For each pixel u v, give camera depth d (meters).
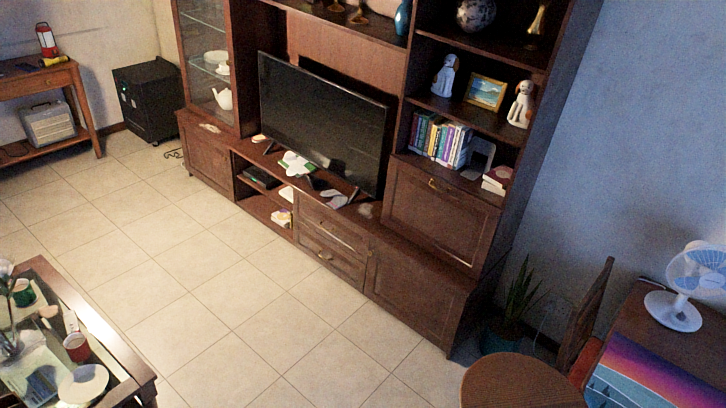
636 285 2.072
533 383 1.651
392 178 2.360
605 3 1.805
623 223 2.114
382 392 2.389
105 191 3.477
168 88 3.803
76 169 3.660
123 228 3.181
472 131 2.173
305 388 2.372
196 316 2.663
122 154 3.874
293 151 2.951
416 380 2.459
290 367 2.457
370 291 2.741
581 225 2.248
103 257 2.959
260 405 2.283
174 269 2.928
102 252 2.992
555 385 1.652
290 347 2.553
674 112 1.809
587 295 1.804
